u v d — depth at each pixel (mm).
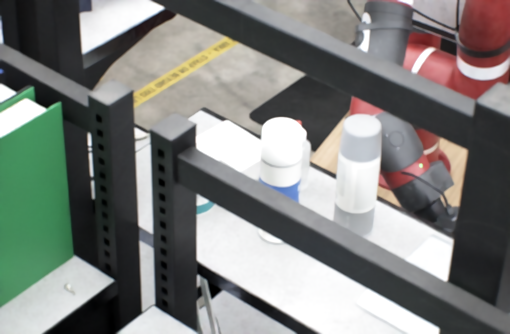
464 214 1530
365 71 1537
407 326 1919
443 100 1485
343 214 2058
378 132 1968
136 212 1934
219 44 4893
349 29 5005
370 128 1973
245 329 2620
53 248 1955
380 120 2267
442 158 3048
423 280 1554
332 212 2135
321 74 1588
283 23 1607
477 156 1473
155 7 2214
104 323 2029
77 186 2090
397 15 2406
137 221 1947
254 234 2086
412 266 1573
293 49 1599
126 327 1890
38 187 1864
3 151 1770
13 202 1834
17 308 1914
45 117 1810
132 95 1803
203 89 4656
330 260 1629
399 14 2408
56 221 1932
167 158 1737
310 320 1936
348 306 1962
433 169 2290
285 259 2041
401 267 1571
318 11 5104
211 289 3057
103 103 1774
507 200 1475
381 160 2268
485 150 1461
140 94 4620
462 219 1536
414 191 2268
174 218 1797
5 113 1812
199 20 1687
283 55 1616
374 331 1921
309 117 4534
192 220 1837
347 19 5062
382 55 2402
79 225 2140
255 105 4587
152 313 1914
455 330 1540
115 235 1917
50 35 1904
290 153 1960
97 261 2260
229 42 4906
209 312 2365
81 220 2138
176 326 1894
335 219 2083
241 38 1651
